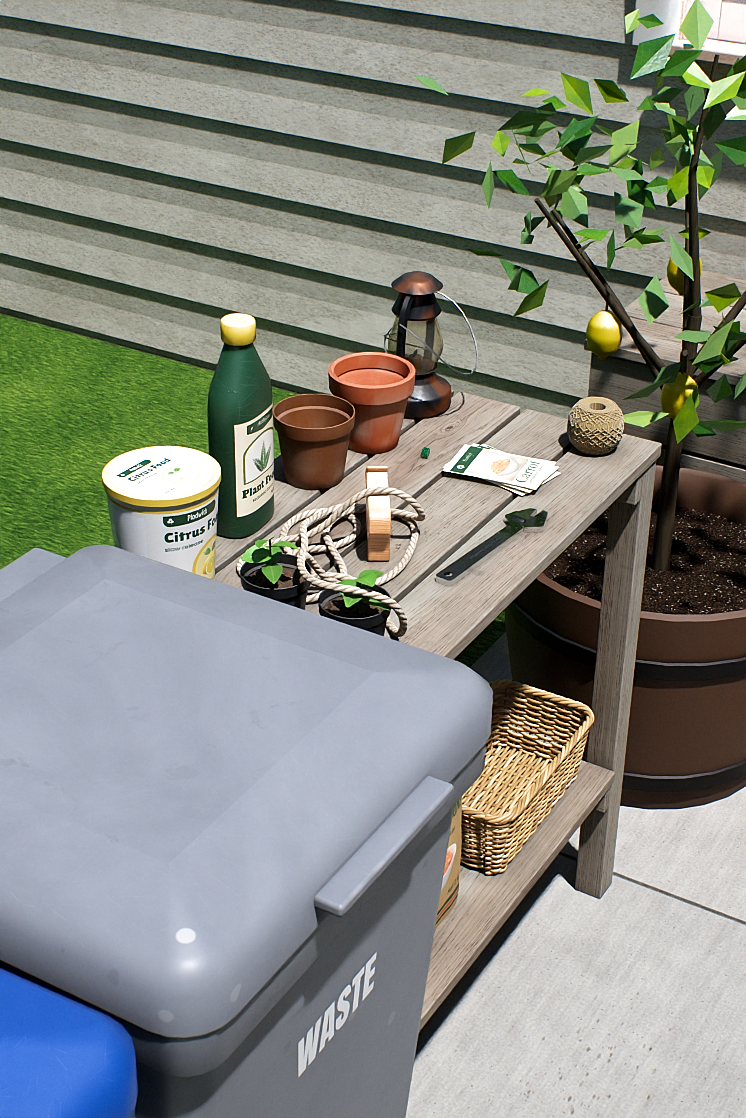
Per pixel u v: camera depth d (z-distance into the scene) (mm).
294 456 2106
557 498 2119
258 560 1797
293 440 2091
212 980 1235
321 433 2076
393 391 2157
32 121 4192
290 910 1302
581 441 2204
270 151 3871
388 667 1537
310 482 2122
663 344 3086
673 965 2476
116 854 1313
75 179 4202
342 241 3875
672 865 2663
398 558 1989
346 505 1971
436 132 3632
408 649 1577
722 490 2943
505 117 3536
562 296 3644
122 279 4254
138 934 1251
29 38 4089
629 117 3391
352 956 1501
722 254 3419
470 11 3469
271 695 1493
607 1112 2243
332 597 1809
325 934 1378
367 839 1384
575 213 2635
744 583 2760
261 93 3818
